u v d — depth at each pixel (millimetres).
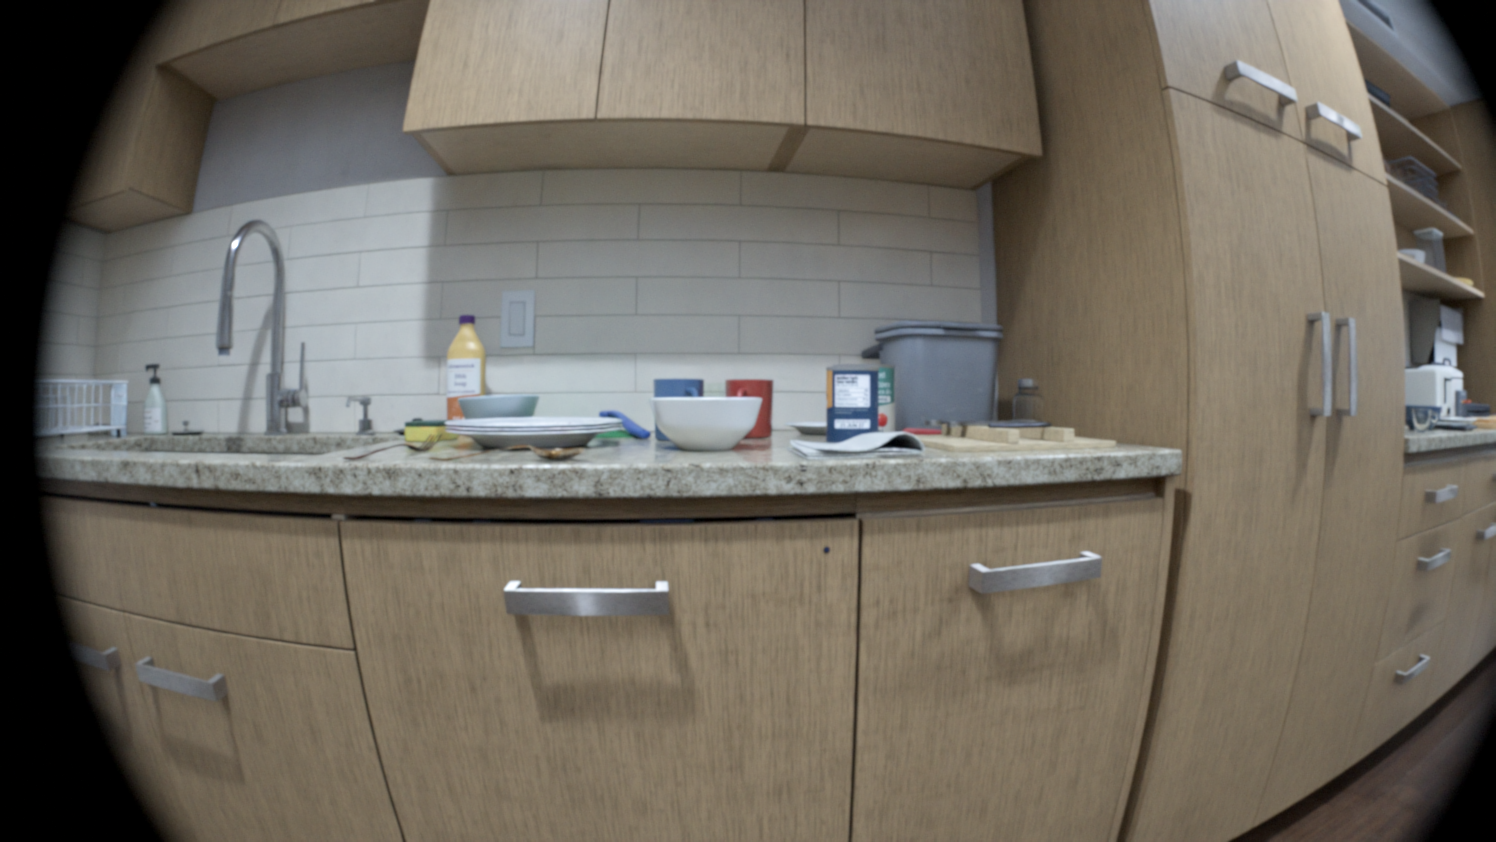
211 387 1125
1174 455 838
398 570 664
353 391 1211
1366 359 966
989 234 1478
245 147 1117
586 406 1315
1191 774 907
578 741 711
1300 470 923
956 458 774
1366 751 1066
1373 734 1066
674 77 1032
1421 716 1257
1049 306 1261
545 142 1125
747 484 725
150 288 1064
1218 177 865
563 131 1082
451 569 678
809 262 1391
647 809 729
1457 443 1070
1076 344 1174
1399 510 1019
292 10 864
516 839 697
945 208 1446
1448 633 1145
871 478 751
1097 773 859
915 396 1210
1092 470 809
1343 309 944
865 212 1412
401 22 1026
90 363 999
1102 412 1099
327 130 1168
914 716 791
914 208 1432
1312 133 925
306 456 700
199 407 1119
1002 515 802
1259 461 897
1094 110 1046
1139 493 873
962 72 1132
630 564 718
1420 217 1711
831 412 962
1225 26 875
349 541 651
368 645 657
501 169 1246
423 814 671
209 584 605
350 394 1210
